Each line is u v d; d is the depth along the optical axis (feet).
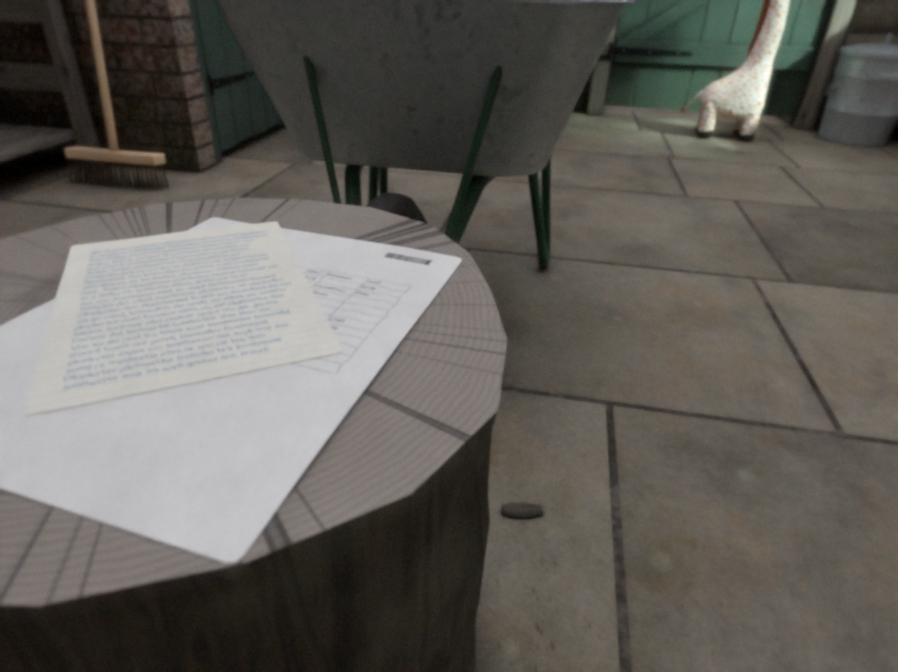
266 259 1.362
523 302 4.031
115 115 6.239
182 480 0.772
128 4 5.623
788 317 3.936
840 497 2.559
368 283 1.273
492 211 5.590
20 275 1.279
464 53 2.381
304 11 2.381
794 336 3.723
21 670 0.700
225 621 0.723
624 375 3.310
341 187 6.092
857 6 8.461
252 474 0.783
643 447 2.801
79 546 0.685
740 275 4.511
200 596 0.683
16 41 6.040
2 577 0.648
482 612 2.049
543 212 4.517
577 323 3.801
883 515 2.477
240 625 0.736
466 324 1.148
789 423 2.988
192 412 0.887
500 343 1.091
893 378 3.348
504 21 2.258
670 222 5.463
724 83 8.143
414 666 1.042
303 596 0.763
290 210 1.673
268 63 2.591
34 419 0.864
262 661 0.785
